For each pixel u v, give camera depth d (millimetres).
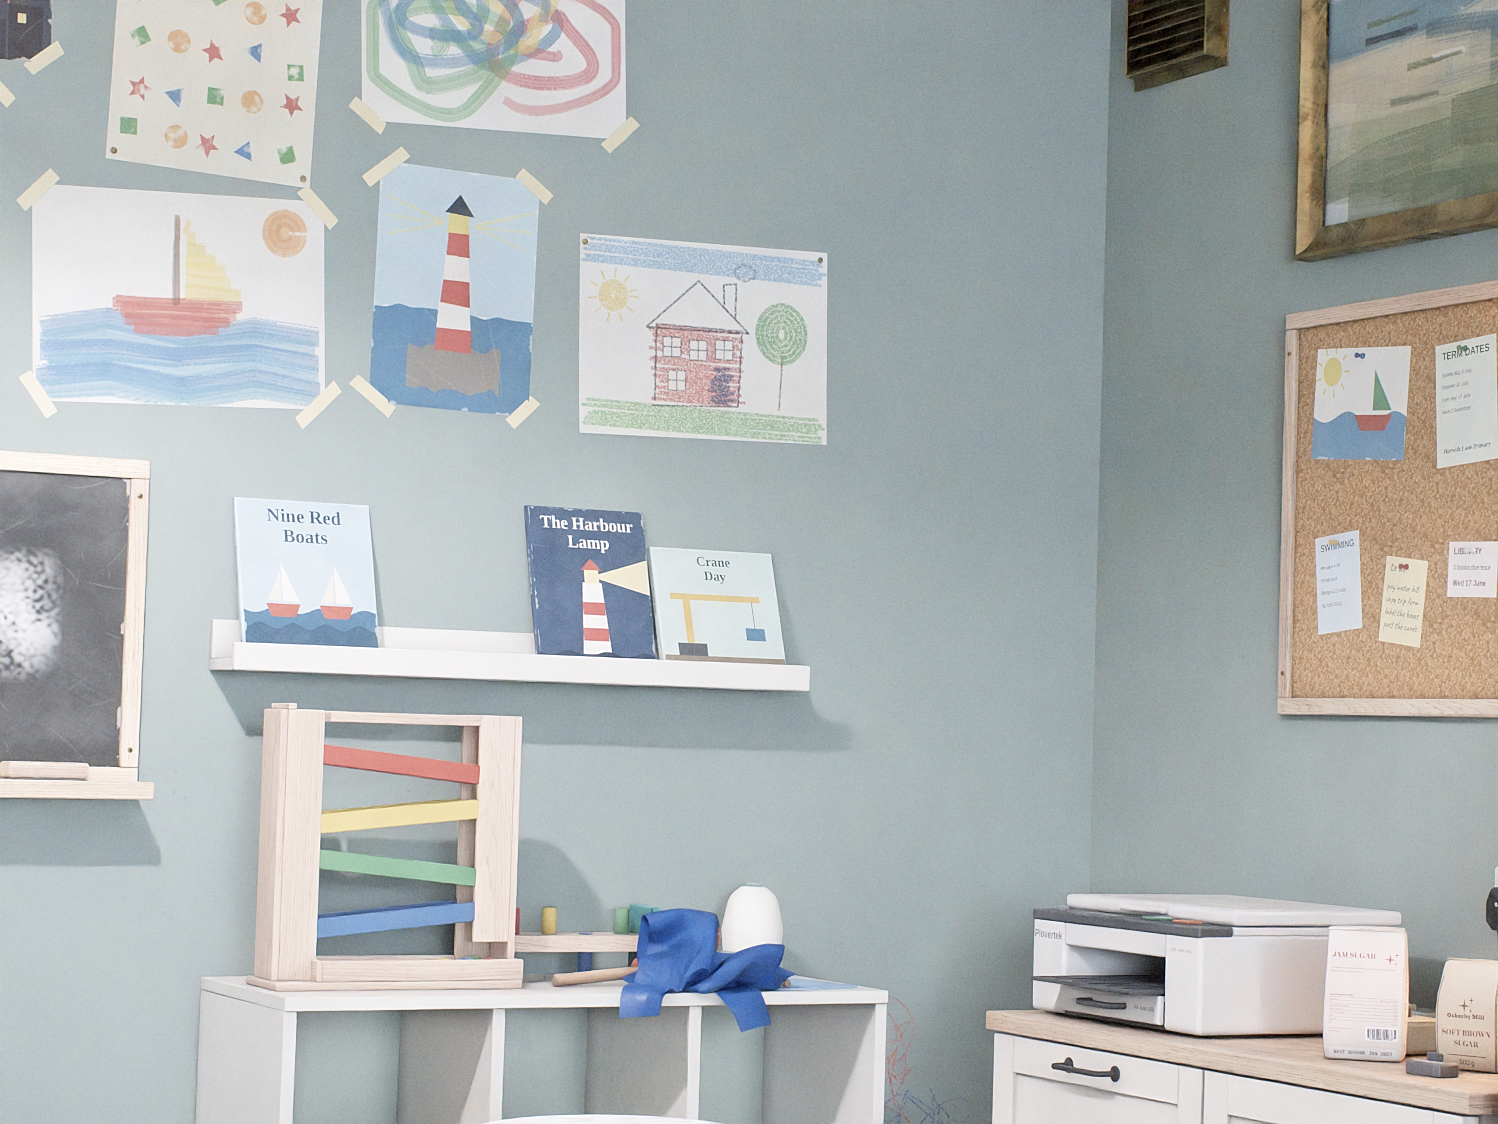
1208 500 4971
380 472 4662
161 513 4508
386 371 4669
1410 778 4515
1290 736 4760
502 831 4460
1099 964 4510
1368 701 4573
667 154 4894
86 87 4479
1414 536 4515
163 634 4504
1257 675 4838
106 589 4458
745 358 4943
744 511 4935
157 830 4491
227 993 4390
